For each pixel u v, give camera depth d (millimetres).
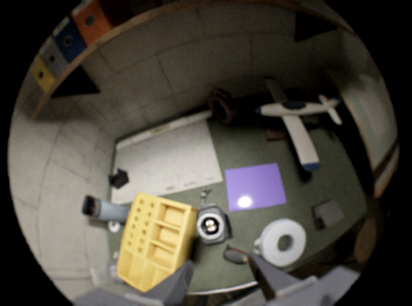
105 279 331
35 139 233
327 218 320
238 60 555
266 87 723
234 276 358
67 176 394
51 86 177
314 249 326
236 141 621
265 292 53
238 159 576
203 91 690
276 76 655
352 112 398
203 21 370
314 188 440
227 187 518
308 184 455
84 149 535
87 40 151
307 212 406
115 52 385
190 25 378
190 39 434
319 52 472
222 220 162
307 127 578
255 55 534
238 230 441
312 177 463
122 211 468
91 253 366
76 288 169
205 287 352
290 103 443
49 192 275
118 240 489
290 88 742
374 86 385
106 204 397
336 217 305
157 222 359
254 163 552
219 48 491
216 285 350
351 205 342
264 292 55
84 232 387
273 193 468
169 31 384
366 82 409
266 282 55
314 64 559
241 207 470
